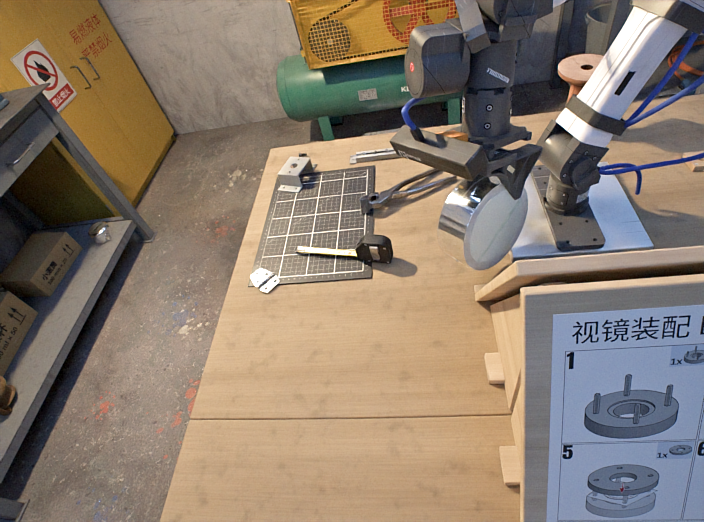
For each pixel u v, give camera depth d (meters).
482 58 0.443
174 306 1.799
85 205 2.086
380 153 0.890
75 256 1.890
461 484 0.469
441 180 0.797
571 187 0.625
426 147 0.464
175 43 2.353
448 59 0.428
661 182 0.707
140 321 1.778
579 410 0.310
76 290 1.750
